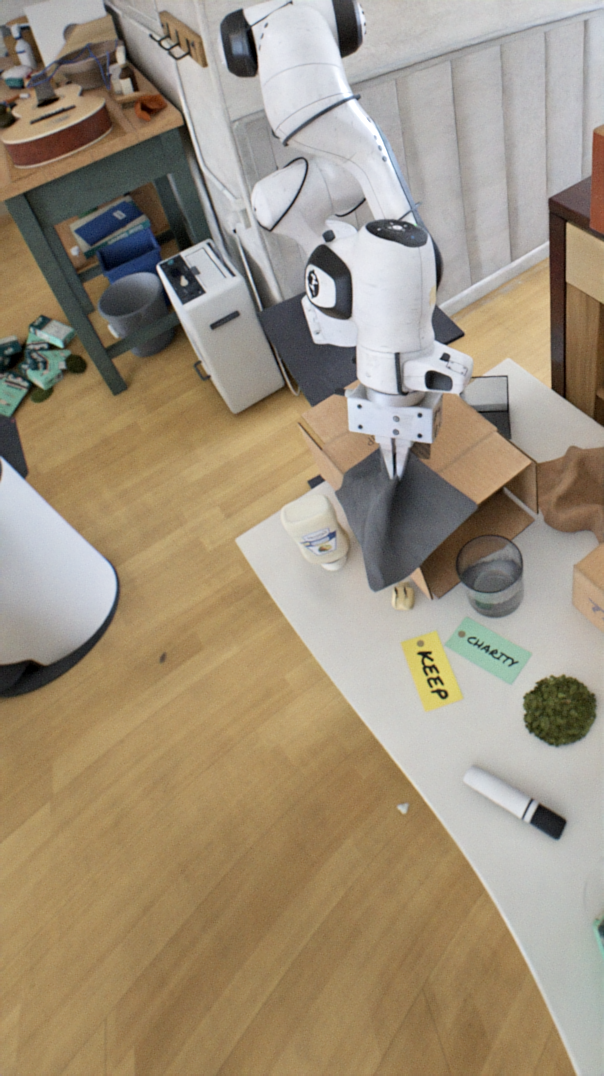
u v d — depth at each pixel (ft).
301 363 3.924
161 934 2.948
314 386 3.768
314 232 3.533
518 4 6.512
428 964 2.842
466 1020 2.717
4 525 3.409
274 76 2.352
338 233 3.744
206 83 4.863
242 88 4.675
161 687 3.896
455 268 7.459
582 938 1.570
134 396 6.384
